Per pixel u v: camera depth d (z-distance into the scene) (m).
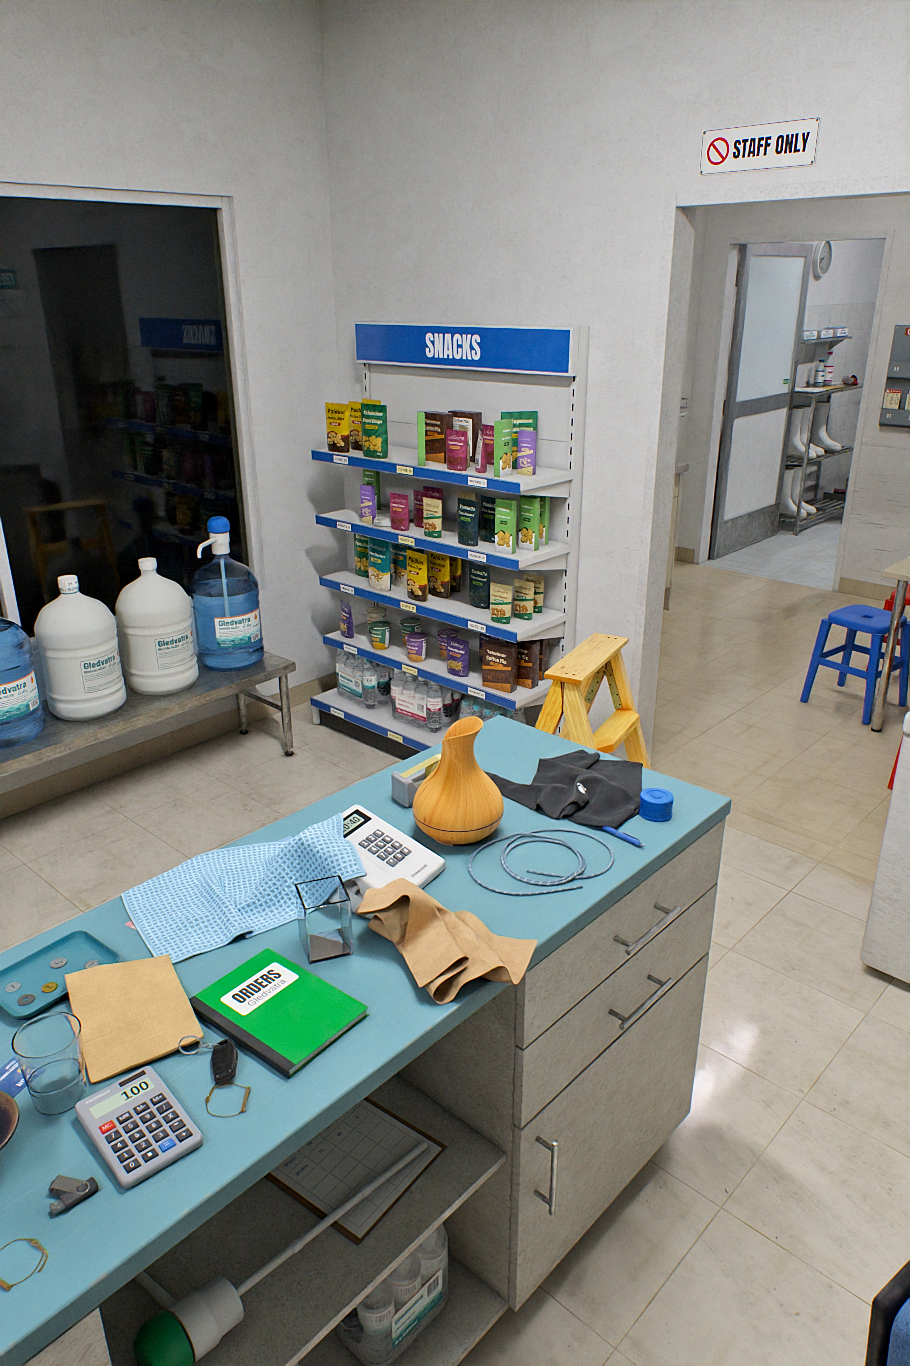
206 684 3.713
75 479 3.539
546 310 3.405
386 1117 1.709
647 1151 2.062
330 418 3.873
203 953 1.465
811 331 7.202
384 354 3.861
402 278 3.817
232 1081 1.229
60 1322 0.962
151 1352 1.266
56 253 3.283
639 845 1.728
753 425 6.797
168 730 4.062
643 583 3.455
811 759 4.001
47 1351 0.962
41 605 3.570
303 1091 1.213
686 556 6.819
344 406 3.825
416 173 3.619
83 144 3.201
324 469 4.311
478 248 3.526
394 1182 1.586
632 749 3.363
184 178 3.486
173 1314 1.315
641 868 1.672
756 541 7.299
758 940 2.906
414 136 3.576
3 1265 1.000
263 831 1.791
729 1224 2.032
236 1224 1.522
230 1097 1.205
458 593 3.912
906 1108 2.312
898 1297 0.989
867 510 5.873
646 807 1.810
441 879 1.642
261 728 4.330
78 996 1.357
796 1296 1.887
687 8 2.784
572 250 3.266
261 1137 1.148
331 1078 1.232
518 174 3.323
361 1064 1.254
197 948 1.468
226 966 1.437
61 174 3.175
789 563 6.775
